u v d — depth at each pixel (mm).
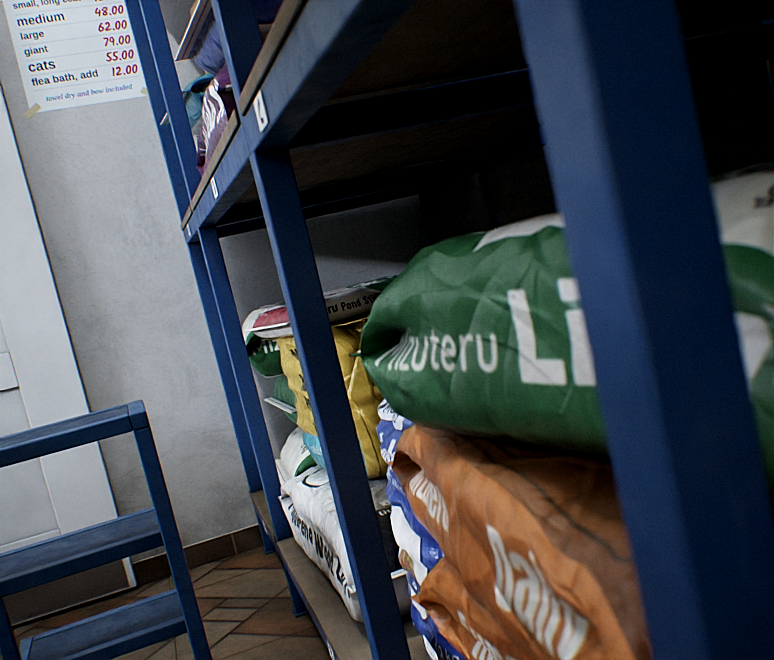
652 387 290
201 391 2573
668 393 291
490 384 649
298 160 1458
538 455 666
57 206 2441
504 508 609
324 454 1008
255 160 953
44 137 2425
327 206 2568
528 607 585
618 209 284
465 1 680
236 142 1045
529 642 593
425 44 800
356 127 983
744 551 302
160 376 2538
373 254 2704
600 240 296
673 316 291
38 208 2427
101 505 2460
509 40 872
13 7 2387
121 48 2470
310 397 1001
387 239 2715
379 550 1008
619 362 305
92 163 2463
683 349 292
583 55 279
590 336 320
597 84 279
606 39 280
